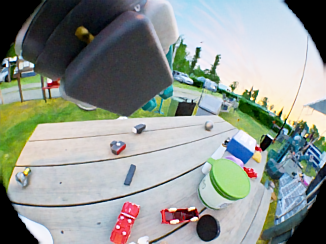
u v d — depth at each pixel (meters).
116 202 0.210
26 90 1.834
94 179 0.244
